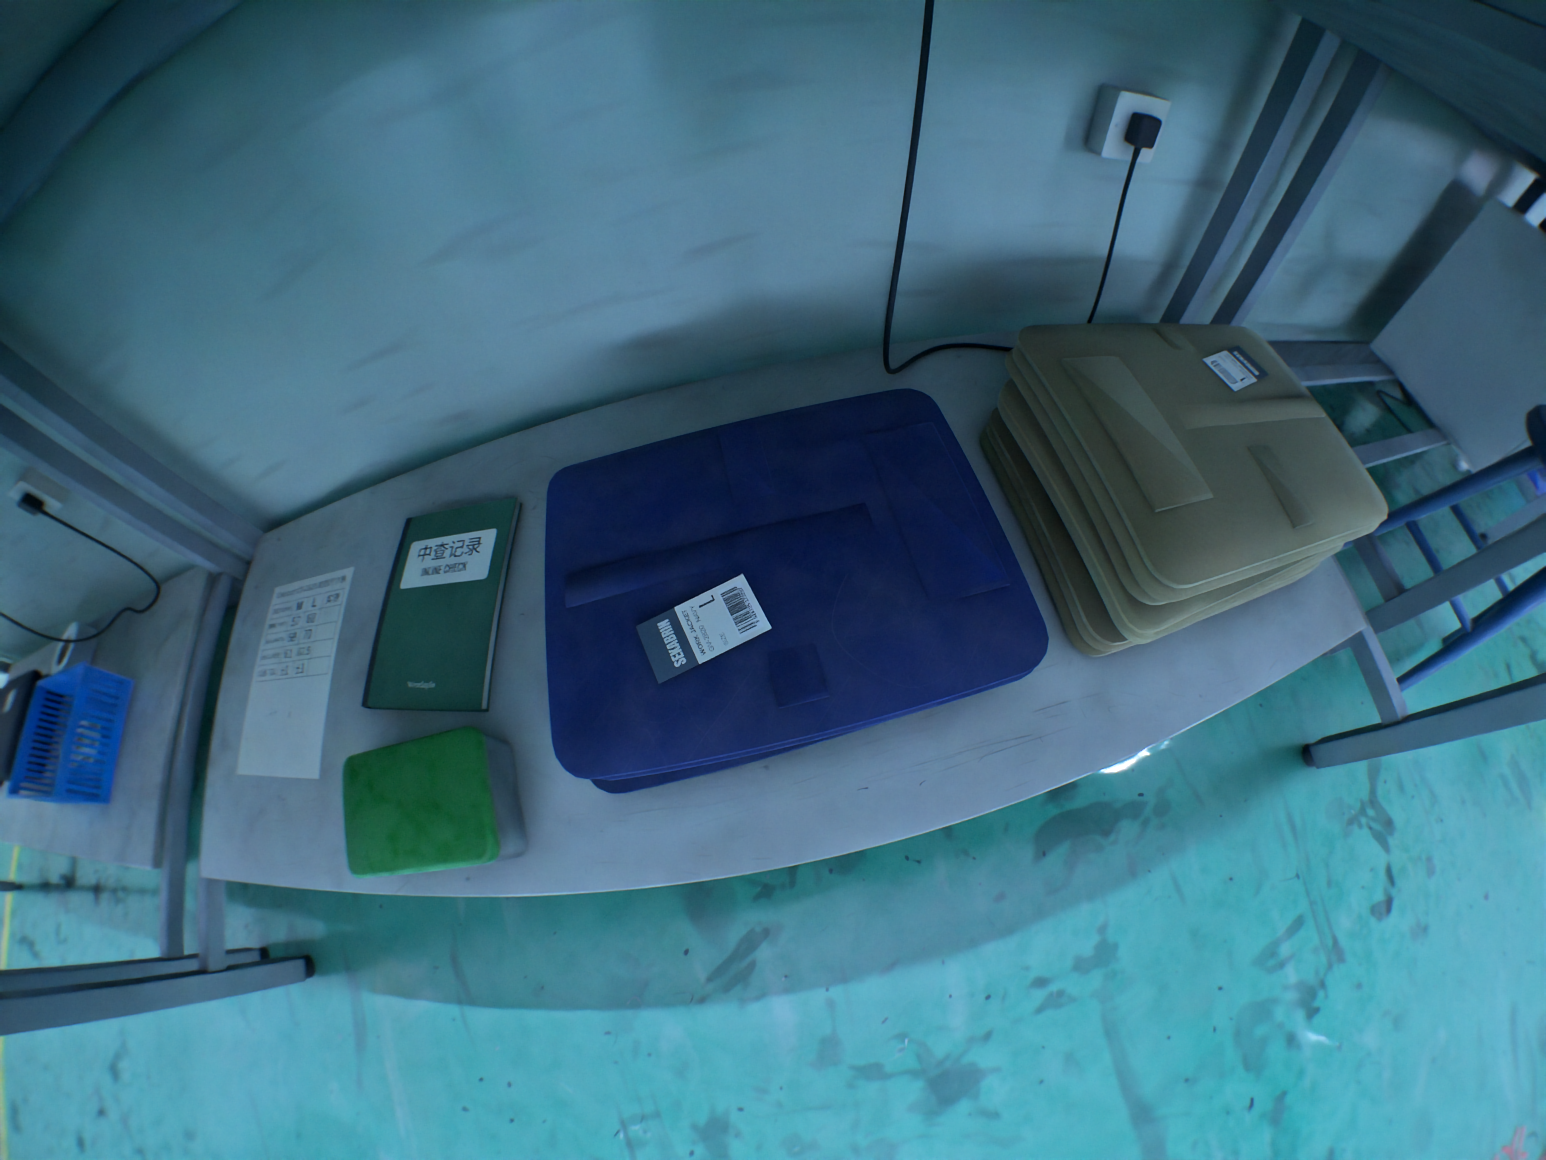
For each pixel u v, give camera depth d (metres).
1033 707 0.419
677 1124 0.393
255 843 0.381
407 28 0.217
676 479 0.429
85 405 0.311
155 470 0.407
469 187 0.368
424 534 0.547
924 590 0.364
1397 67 0.126
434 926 0.513
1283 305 0.684
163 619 0.557
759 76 0.346
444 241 0.407
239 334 0.376
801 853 0.381
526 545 0.541
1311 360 0.847
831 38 0.320
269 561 0.581
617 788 0.377
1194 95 0.351
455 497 0.587
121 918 0.442
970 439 0.560
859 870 0.541
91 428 0.302
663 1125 0.392
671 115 0.366
